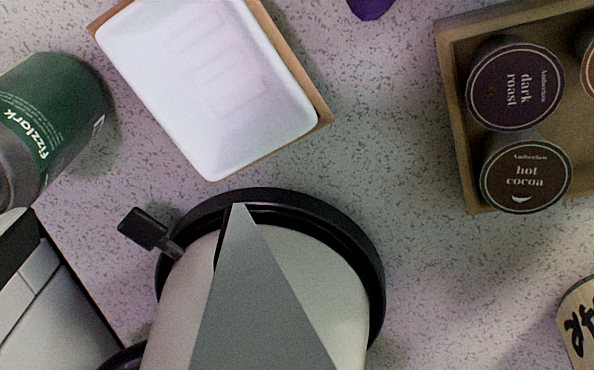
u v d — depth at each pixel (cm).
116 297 51.4
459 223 43.3
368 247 43.6
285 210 42.4
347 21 36.9
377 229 44.5
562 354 48.3
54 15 39.2
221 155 38.4
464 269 45.3
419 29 36.6
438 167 41.2
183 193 45.0
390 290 47.3
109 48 34.7
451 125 36.8
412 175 41.8
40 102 34.3
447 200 42.5
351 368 36.7
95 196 46.2
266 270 12.2
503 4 34.8
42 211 47.6
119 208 46.5
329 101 39.7
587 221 41.9
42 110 34.1
